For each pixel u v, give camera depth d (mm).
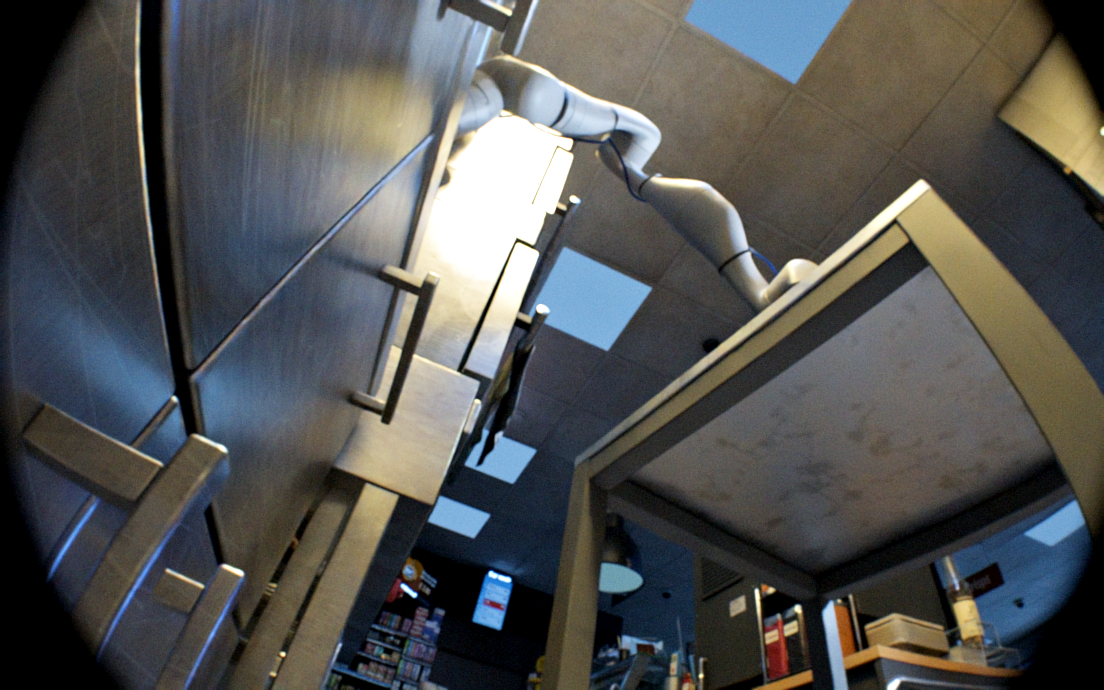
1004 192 2194
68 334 93
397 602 4990
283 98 141
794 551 646
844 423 486
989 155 2109
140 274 111
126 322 112
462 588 5345
